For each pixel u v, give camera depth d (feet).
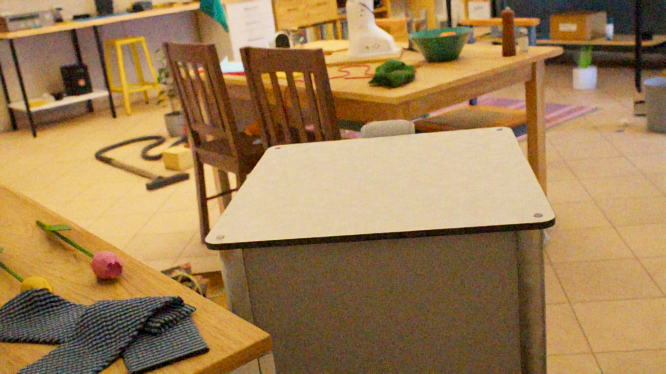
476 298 2.951
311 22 25.073
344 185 3.458
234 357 2.324
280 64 7.682
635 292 7.896
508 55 8.784
